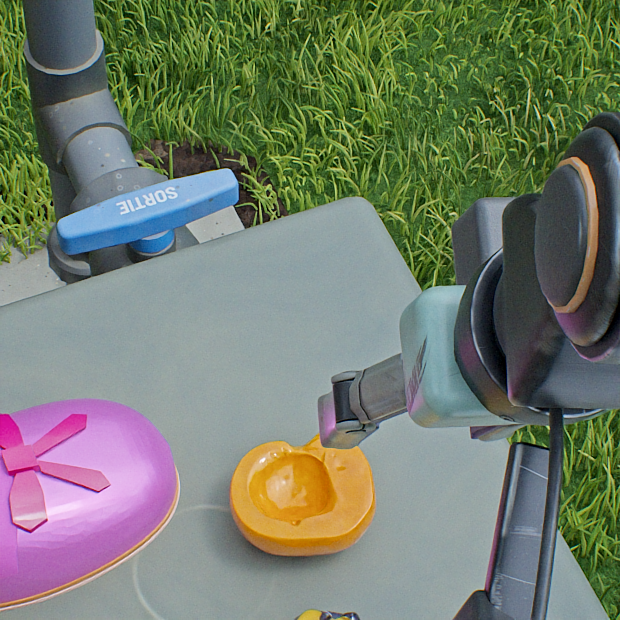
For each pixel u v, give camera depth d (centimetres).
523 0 200.7
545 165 185.0
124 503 71.4
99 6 196.1
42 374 78.4
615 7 195.0
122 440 73.0
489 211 42.3
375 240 83.6
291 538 70.3
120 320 80.3
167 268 82.3
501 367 39.7
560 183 32.0
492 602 38.6
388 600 71.7
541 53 195.4
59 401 74.5
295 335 80.0
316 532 70.4
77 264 138.4
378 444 76.4
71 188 131.4
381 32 197.0
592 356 32.3
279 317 80.6
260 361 79.1
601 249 30.8
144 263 82.6
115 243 109.3
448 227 175.6
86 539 70.4
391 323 80.5
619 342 31.1
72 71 120.8
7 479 69.9
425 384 41.8
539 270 33.0
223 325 80.3
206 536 73.4
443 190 182.5
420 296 42.4
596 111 190.0
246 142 186.2
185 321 80.4
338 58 191.2
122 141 122.0
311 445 73.1
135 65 189.0
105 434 72.9
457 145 186.5
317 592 71.9
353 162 182.2
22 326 80.0
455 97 190.9
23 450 70.6
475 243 42.5
